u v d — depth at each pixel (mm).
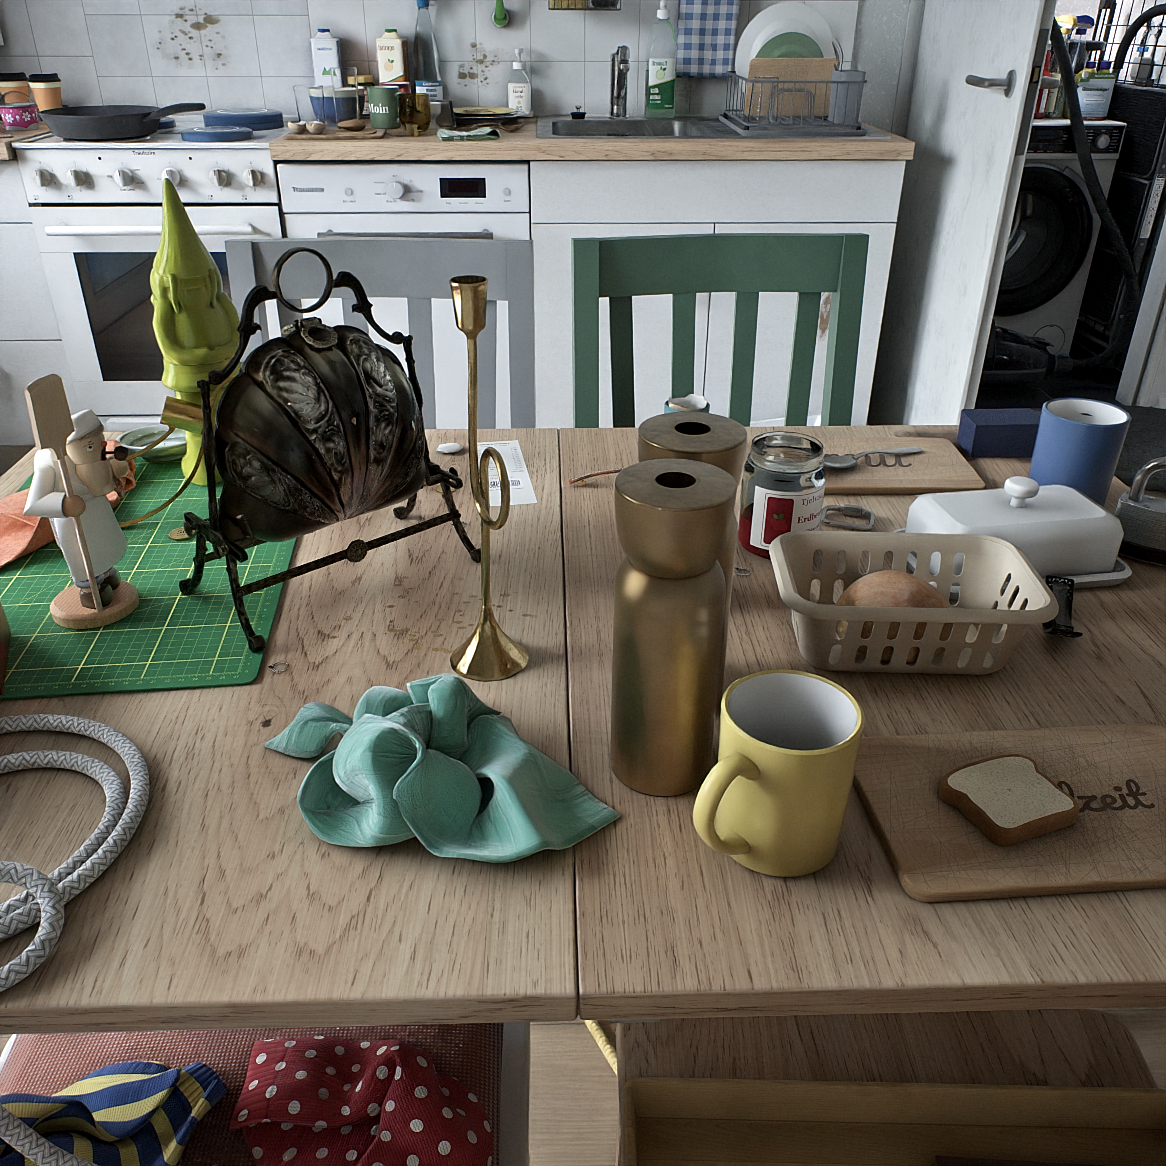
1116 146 3446
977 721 722
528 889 584
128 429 2668
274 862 602
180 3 2736
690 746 635
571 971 535
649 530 561
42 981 528
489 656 766
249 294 748
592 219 2474
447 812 615
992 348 3476
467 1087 734
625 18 2785
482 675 763
